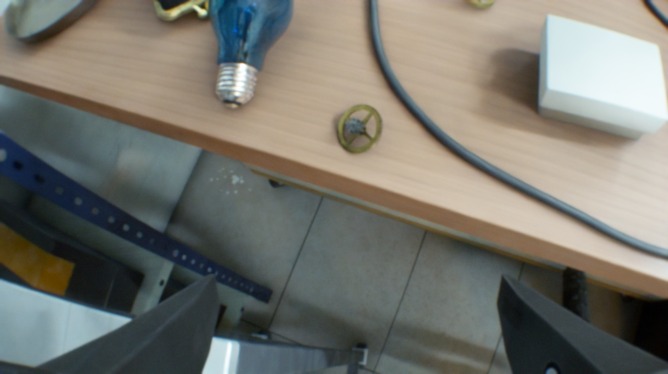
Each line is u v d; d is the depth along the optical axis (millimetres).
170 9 339
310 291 1271
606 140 267
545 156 270
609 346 77
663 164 255
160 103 326
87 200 510
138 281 706
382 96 300
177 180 1384
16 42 396
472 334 1166
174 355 97
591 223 247
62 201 467
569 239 251
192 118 317
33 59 377
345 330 1221
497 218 263
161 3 337
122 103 333
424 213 293
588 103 241
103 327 272
